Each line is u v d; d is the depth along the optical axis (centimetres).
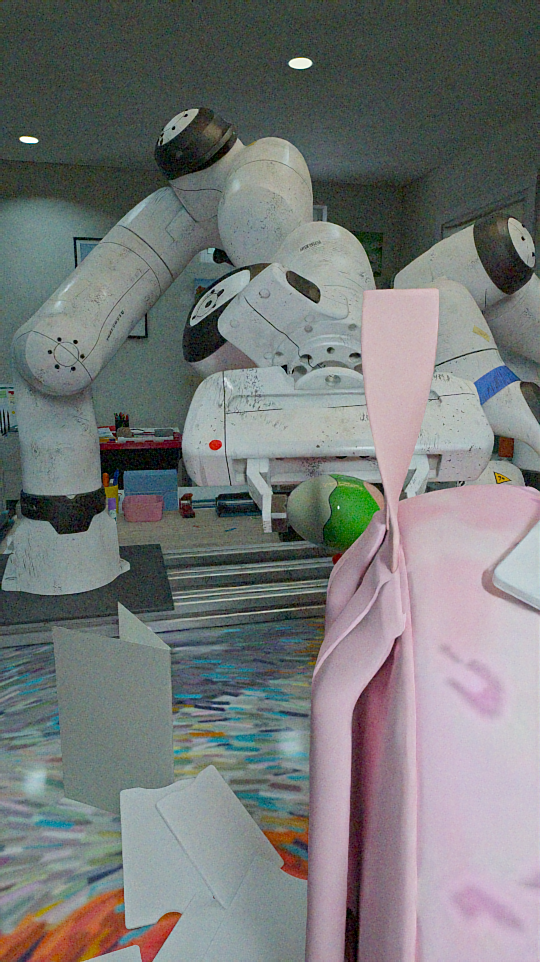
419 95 281.1
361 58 246.5
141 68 255.9
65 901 43.3
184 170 77.5
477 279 78.0
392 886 13.7
